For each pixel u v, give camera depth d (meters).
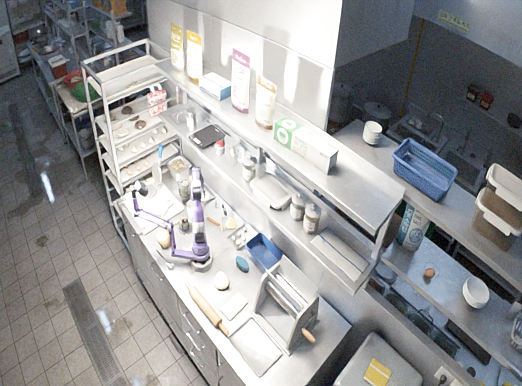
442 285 1.469
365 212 1.288
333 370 2.154
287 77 1.679
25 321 2.587
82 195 3.778
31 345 2.443
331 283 1.869
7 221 3.399
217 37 2.007
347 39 1.426
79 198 3.738
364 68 4.103
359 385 1.459
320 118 1.605
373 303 1.649
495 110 2.909
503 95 2.819
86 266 3.080
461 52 3.041
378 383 1.454
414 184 1.399
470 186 2.882
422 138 3.452
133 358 2.499
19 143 4.511
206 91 1.914
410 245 1.602
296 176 1.892
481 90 3.002
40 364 2.345
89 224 3.465
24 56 6.461
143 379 2.389
